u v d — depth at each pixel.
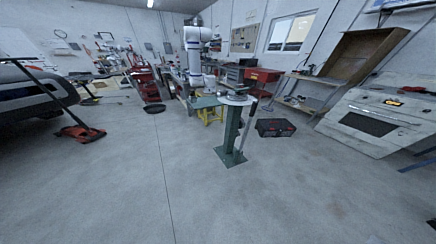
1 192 1.035
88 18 4.369
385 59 1.514
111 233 0.816
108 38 4.832
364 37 1.589
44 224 0.852
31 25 3.995
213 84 1.597
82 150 1.477
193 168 1.277
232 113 0.962
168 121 2.109
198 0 3.870
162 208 0.950
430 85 1.247
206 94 1.619
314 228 0.857
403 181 1.184
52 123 1.994
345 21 1.696
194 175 1.205
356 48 1.680
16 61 0.891
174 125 2.000
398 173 1.263
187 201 0.997
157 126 1.966
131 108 2.549
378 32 1.460
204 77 1.525
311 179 1.187
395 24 1.380
